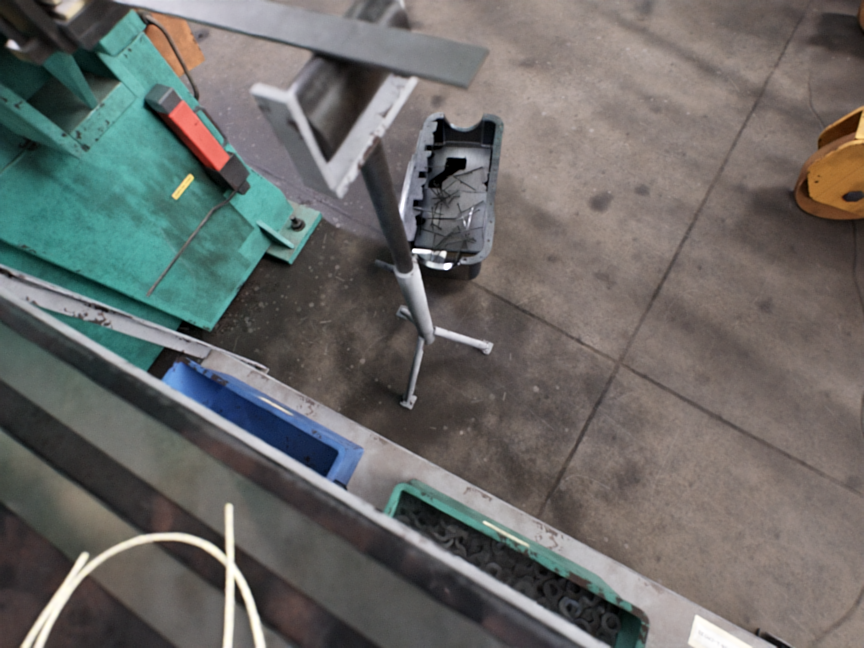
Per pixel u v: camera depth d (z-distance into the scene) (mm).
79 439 255
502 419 990
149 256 866
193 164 875
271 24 245
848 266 1033
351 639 198
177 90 778
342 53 227
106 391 263
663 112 1292
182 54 889
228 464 238
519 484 930
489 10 1586
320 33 236
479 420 995
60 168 653
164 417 254
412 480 715
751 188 1151
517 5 1578
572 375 1010
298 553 213
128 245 812
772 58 1325
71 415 259
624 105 1322
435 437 992
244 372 882
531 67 1439
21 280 519
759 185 1152
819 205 1058
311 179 277
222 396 863
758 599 801
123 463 243
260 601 209
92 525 231
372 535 215
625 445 935
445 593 201
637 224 1150
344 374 1082
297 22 243
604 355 1020
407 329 1110
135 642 209
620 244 1133
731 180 1169
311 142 237
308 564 211
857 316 984
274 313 1179
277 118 224
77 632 214
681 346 1006
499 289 1123
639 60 1391
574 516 893
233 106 1547
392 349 1093
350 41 230
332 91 233
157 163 799
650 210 1163
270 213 1173
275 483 231
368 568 207
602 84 1369
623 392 980
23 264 750
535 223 1191
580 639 212
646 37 1429
